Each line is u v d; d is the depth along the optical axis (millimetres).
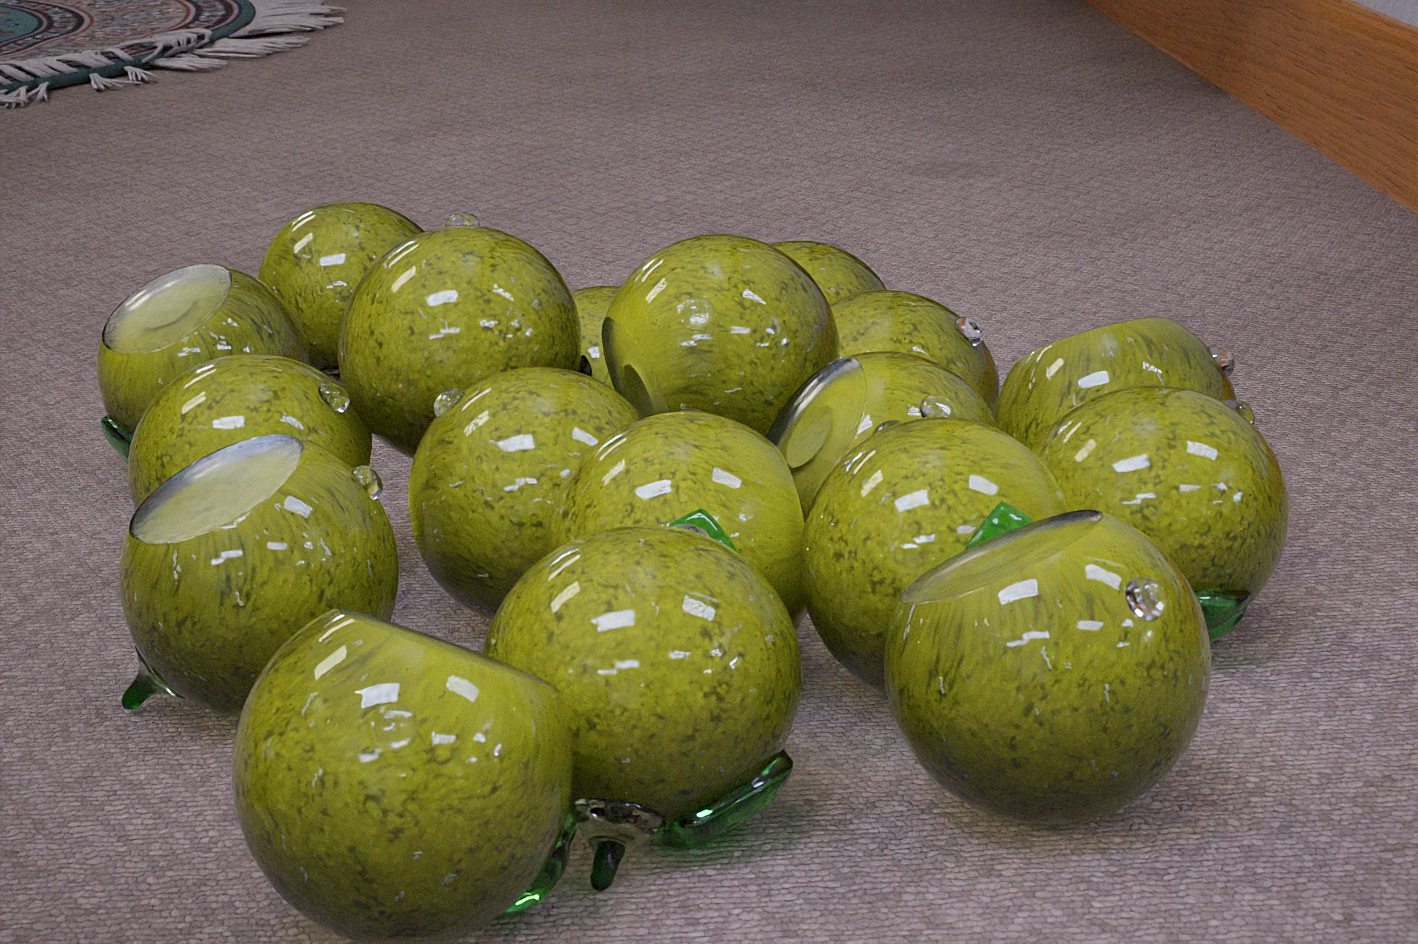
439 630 799
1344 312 1147
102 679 769
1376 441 957
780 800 669
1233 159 1510
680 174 1528
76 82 1970
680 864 635
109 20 2318
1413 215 1341
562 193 1484
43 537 903
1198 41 1827
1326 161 1494
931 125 1663
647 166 1558
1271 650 758
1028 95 1766
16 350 1167
